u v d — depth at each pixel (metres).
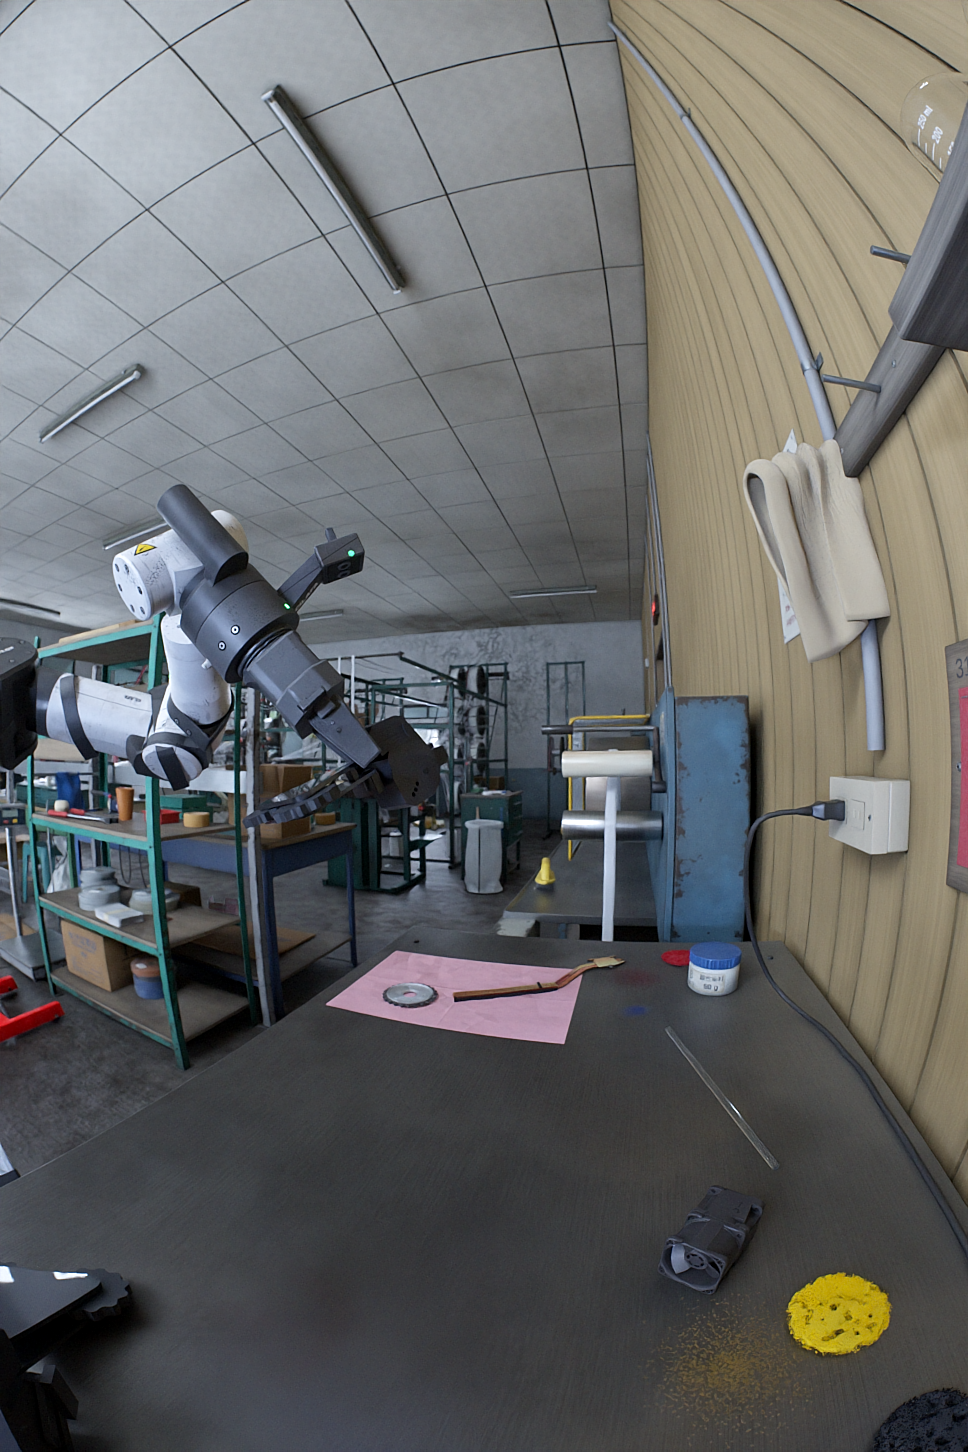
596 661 8.914
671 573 2.803
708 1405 0.084
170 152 0.953
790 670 0.787
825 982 0.559
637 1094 0.388
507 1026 0.534
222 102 0.800
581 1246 0.218
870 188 0.213
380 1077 0.425
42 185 0.821
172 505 0.361
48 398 2.229
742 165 0.435
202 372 2.443
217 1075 0.390
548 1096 0.397
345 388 2.824
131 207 1.158
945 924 0.309
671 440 2.098
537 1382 0.117
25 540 4.125
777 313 0.547
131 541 4.709
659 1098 0.378
